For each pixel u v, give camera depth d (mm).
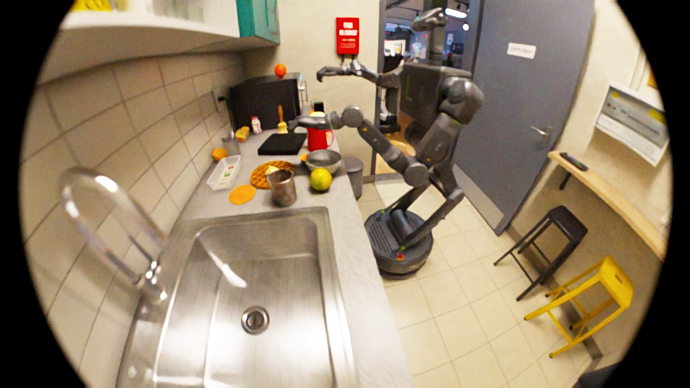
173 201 512
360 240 484
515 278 1157
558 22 585
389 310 341
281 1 1022
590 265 699
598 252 653
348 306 350
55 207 129
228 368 333
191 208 568
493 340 842
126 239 301
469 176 1864
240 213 557
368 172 2109
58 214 134
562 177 954
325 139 836
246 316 455
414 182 677
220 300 483
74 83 148
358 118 578
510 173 1319
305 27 1177
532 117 1027
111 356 153
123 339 202
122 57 240
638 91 308
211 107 799
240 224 524
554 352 607
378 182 2195
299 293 526
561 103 772
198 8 429
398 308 1110
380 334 303
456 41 7192
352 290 378
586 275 717
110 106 258
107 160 263
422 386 714
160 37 240
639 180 393
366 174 2121
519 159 1211
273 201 602
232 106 1061
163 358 221
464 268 1299
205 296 441
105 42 127
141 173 377
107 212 256
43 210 103
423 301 1133
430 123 693
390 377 240
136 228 340
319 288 541
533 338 768
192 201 597
